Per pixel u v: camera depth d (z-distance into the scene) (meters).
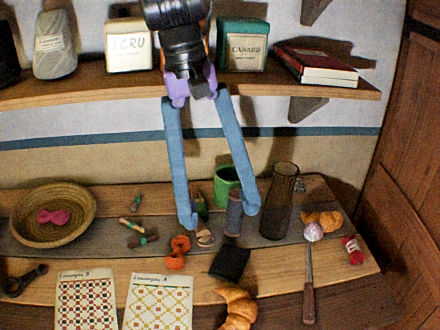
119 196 0.961
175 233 0.848
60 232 0.804
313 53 0.783
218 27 0.678
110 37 0.625
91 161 0.965
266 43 0.678
